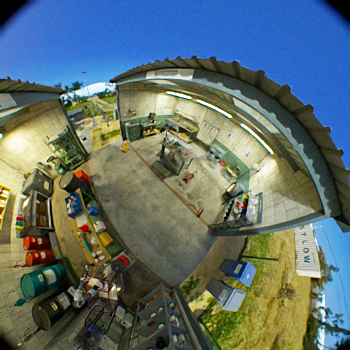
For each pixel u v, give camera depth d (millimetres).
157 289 1011
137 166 3017
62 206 1224
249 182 2642
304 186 437
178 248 1917
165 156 3378
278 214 763
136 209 2221
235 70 217
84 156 2351
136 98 2291
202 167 3938
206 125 3747
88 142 2965
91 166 2395
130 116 2848
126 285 920
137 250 1616
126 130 3128
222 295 721
